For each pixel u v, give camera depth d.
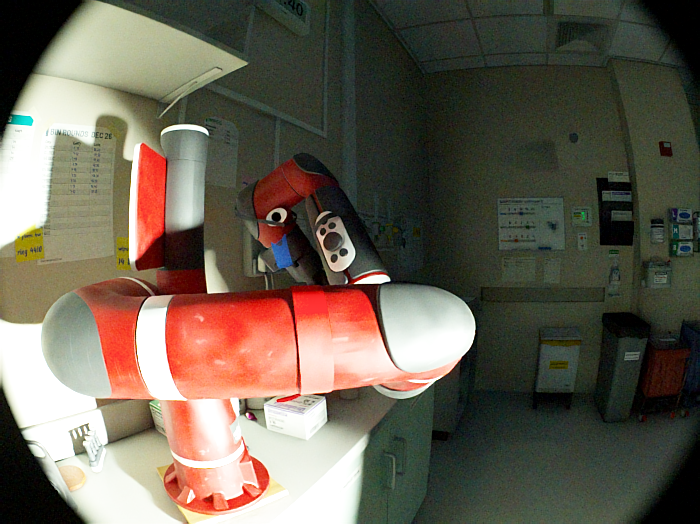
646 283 2.007
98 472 0.421
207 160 0.886
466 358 2.459
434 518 1.328
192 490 0.424
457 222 2.986
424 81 3.021
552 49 2.184
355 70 1.724
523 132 2.669
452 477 1.676
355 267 0.522
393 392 0.437
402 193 2.389
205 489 0.425
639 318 1.983
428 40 2.371
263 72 1.068
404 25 2.163
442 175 3.018
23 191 0.397
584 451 1.628
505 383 2.840
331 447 0.679
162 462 0.531
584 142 2.428
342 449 0.671
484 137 2.827
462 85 2.867
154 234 0.402
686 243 1.821
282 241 0.693
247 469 0.479
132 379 0.249
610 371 1.960
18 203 0.388
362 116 1.807
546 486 1.402
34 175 0.419
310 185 0.604
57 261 0.489
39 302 0.443
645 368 1.874
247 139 1.032
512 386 2.811
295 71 1.238
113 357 0.243
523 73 2.602
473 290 2.953
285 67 1.178
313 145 1.384
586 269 2.503
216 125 0.903
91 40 0.357
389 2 1.866
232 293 0.312
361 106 1.795
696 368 1.491
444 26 2.137
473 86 2.823
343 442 0.701
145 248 0.373
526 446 1.873
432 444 2.084
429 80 2.999
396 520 1.009
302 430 0.710
